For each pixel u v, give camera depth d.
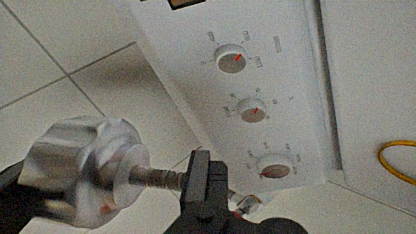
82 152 0.098
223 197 0.091
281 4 0.210
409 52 0.183
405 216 0.497
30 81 0.256
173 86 0.265
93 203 0.104
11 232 0.097
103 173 0.104
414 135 0.228
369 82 0.219
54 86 0.270
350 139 0.283
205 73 0.252
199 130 0.307
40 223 0.306
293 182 0.367
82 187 0.098
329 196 0.570
